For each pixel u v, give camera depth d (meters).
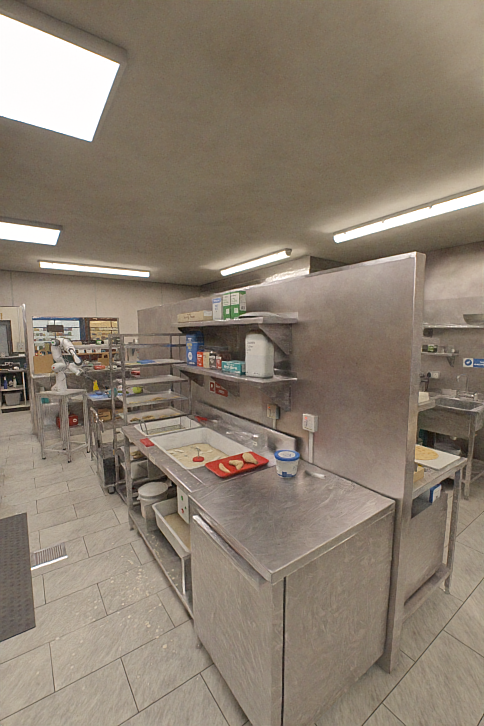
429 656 1.543
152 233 3.129
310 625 1.108
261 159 1.796
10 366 7.003
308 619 1.097
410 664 1.508
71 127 1.418
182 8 0.925
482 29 0.978
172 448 2.322
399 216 2.582
